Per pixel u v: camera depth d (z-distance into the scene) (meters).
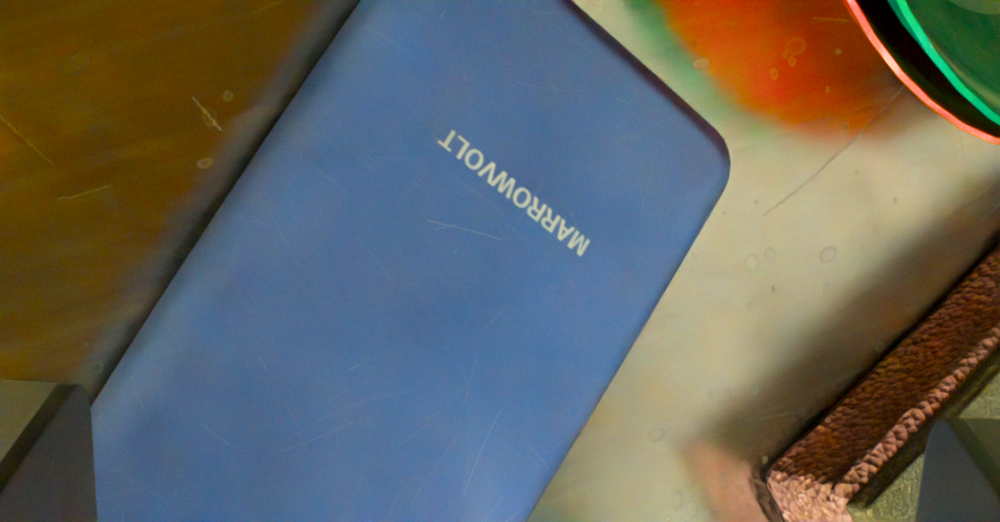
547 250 0.241
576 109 0.242
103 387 0.223
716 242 0.276
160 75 0.227
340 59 0.227
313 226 0.223
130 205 0.227
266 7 0.234
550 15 0.239
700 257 0.275
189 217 0.231
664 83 0.252
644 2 0.265
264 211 0.220
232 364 0.219
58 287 0.223
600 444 0.268
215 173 0.233
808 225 0.285
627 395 0.270
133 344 0.222
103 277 0.226
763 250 0.281
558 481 0.264
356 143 0.226
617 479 0.270
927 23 0.265
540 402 0.243
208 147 0.232
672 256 0.253
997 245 0.310
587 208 0.244
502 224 0.238
